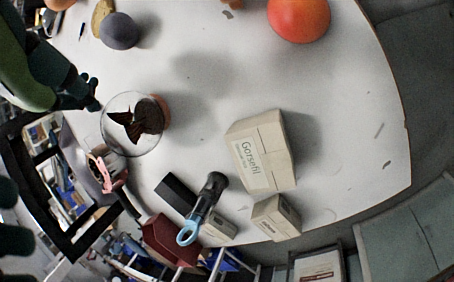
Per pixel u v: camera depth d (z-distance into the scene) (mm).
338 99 173
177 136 266
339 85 166
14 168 219
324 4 110
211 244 401
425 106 580
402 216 775
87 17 210
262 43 172
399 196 886
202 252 1509
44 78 58
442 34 306
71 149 677
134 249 1833
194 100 230
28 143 1392
